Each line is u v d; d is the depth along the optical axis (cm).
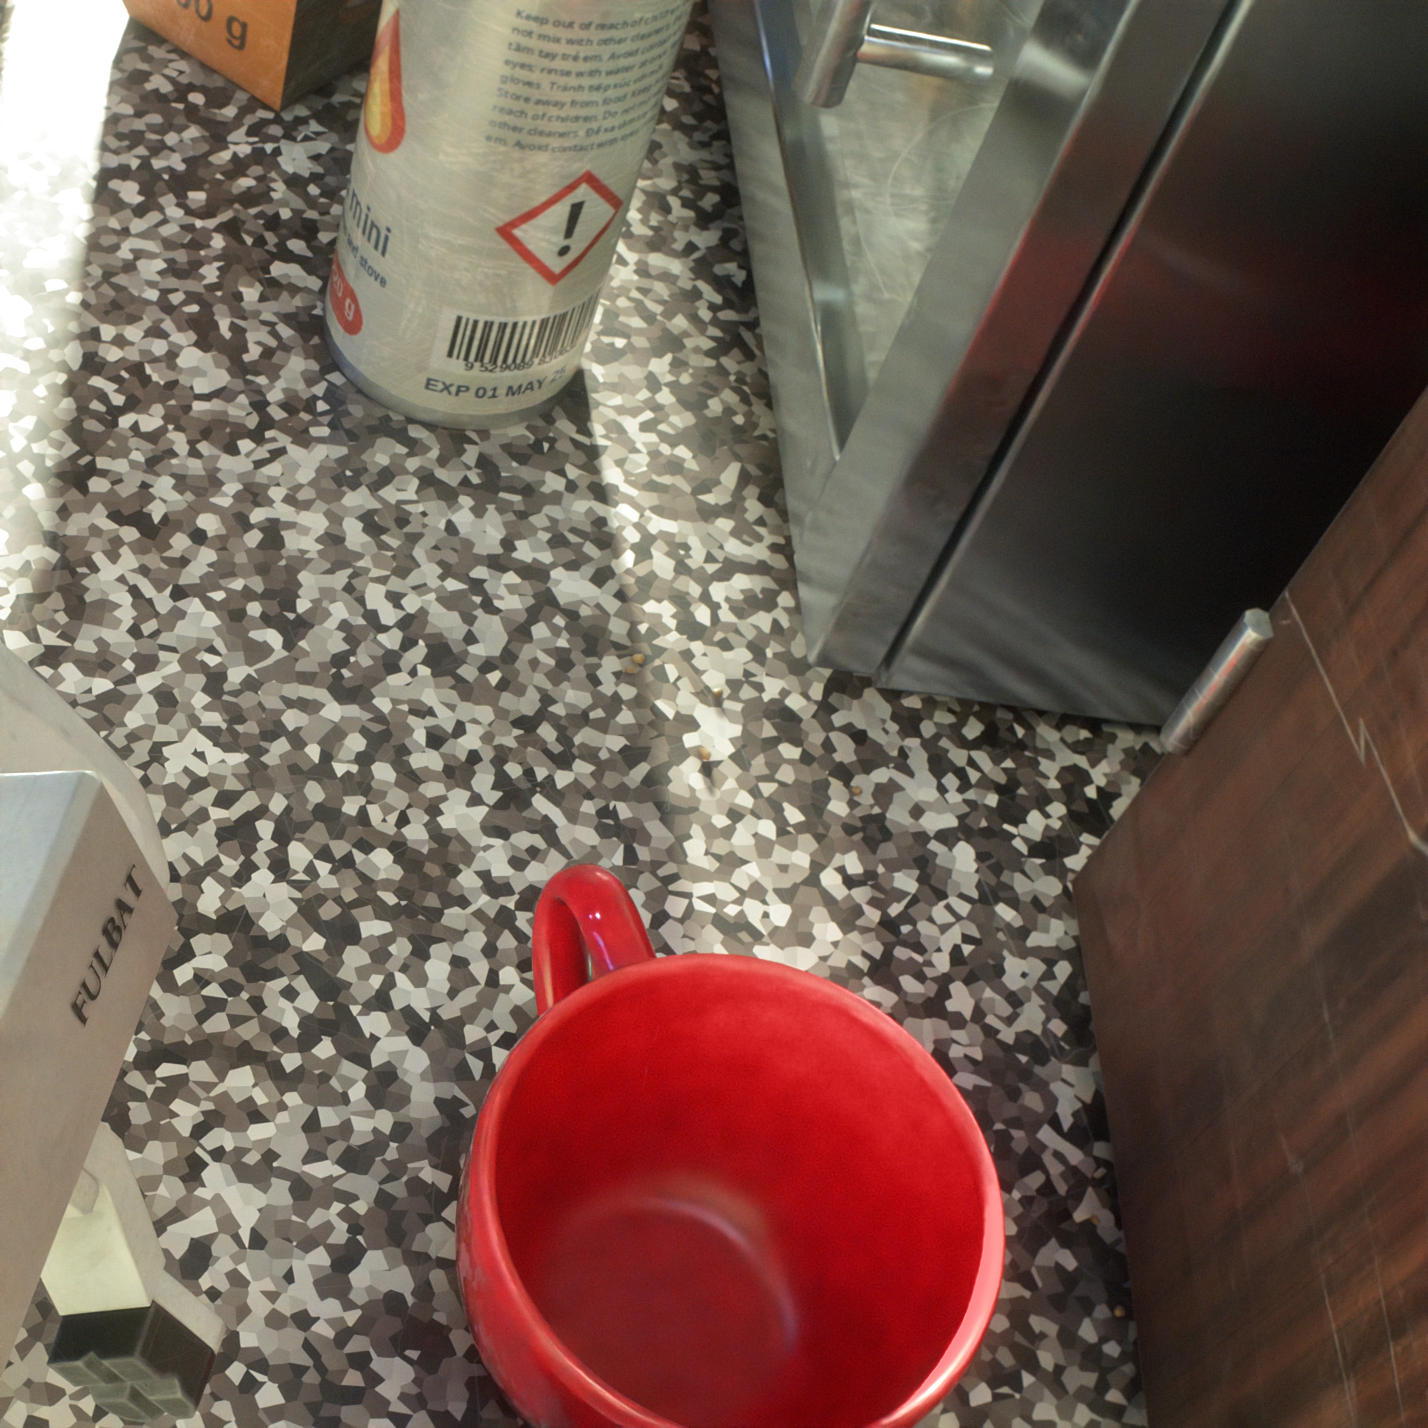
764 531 56.4
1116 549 47.2
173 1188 46.4
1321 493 44.9
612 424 57.8
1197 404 43.2
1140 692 51.4
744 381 59.0
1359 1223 36.6
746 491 57.0
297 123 62.7
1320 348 41.4
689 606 54.9
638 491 56.7
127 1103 47.2
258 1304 45.3
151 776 51.2
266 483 55.7
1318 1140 38.2
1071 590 48.5
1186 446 44.2
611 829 51.5
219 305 58.7
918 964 50.4
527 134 48.7
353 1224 46.3
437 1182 46.9
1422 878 35.4
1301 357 41.7
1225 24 35.5
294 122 62.7
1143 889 46.2
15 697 30.5
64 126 61.8
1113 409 43.6
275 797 51.2
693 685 53.7
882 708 53.9
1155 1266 44.1
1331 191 38.0
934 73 41.9
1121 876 47.3
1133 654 50.2
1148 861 46.1
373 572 54.6
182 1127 47.1
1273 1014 40.3
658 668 53.9
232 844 50.5
